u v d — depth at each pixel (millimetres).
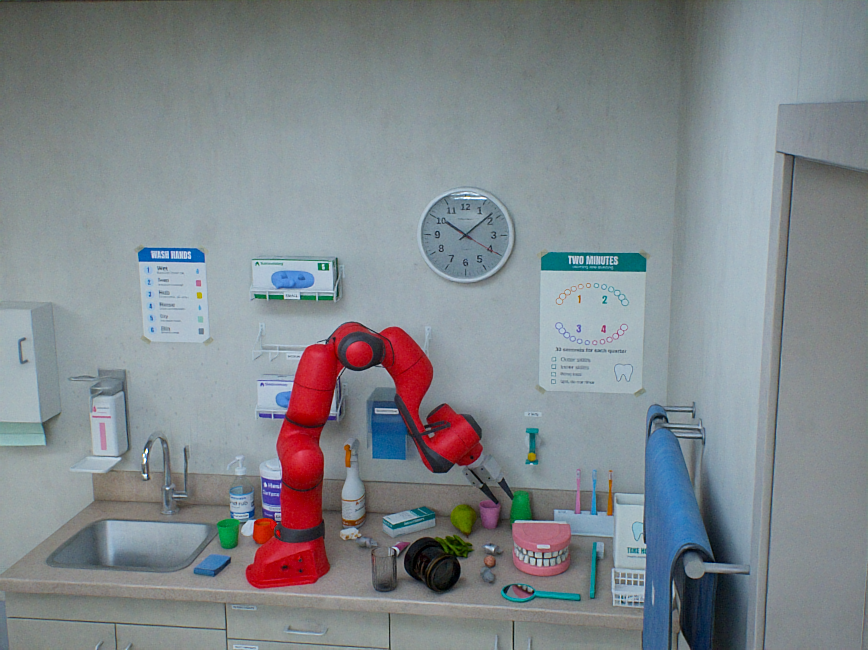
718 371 1870
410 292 2980
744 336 1589
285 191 2974
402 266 2967
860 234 1252
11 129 3062
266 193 2984
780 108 1277
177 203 3032
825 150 1036
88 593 2694
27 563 2810
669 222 2827
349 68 2872
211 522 3065
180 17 2916
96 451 3136
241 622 2676
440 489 3072
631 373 2929
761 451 1349
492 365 2988
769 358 1306
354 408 3082
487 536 2940
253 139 2957
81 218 3087
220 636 2694
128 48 2957
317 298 2923
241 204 3002
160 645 2726
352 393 3073
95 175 3052
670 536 1577
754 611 1384
